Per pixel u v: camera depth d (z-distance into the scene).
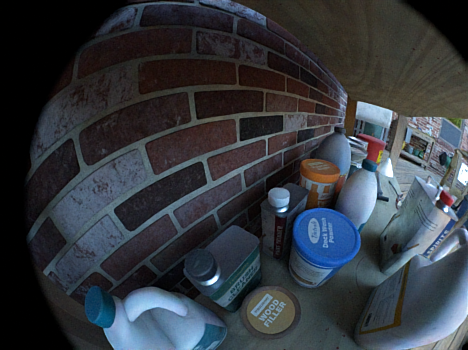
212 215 0.336
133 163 0.146
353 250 0.200
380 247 0.351
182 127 0.196
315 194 0.345
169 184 0.216
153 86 0.115
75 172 0.058
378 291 0.207
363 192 0.248
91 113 0.052
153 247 0.218
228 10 0.087
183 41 0.096
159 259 0.235
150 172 0.180
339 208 0.294
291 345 0.178
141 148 0.151
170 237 0.250
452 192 0.647
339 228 0.243
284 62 0.295
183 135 0.202
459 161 0.474
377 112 1.183
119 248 0.151
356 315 0.209
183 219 0.266
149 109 0.131
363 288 0.260
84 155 0.067
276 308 0.195
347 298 0.249
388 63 0.114
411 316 0.069
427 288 0.071
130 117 0.112
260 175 0.441
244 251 0.196
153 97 0.128
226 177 0.334
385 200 0.520
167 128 0.172
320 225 0.252
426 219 0.160
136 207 0.171
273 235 0.300
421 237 0.174
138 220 0.179
